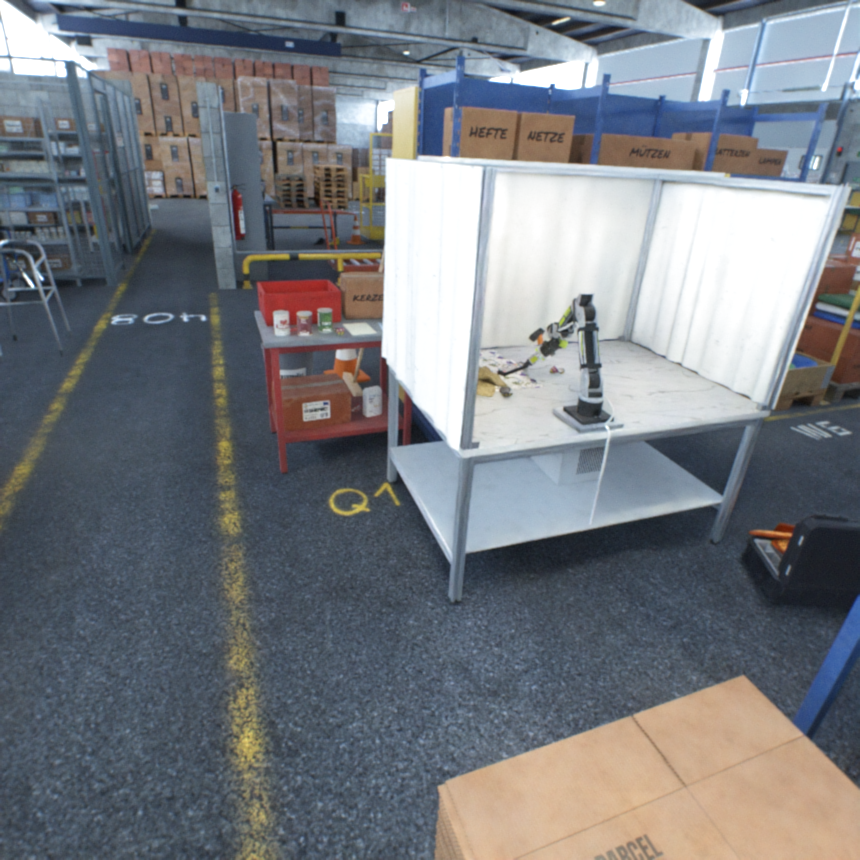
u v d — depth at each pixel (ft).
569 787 3.151
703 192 8.367
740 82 72.527
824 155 63.084
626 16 69.142
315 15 81.336
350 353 13.802
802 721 5.037
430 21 86.838
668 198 9.043
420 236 6.421
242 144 21.604
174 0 75.021
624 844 2.890
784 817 3.041
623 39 90.896
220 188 20.632
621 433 6.841
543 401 7.498
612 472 9.024
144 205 35.004
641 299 9.859
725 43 73.850
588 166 7.151
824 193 6.499
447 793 3.117
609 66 95.311
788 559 7.078
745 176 10.327
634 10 69.124
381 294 10.057
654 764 3.294
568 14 66.349
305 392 9.995
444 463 9.031
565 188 8.719
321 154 59.773
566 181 8.672
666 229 9.173
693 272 8.700
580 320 6.935
